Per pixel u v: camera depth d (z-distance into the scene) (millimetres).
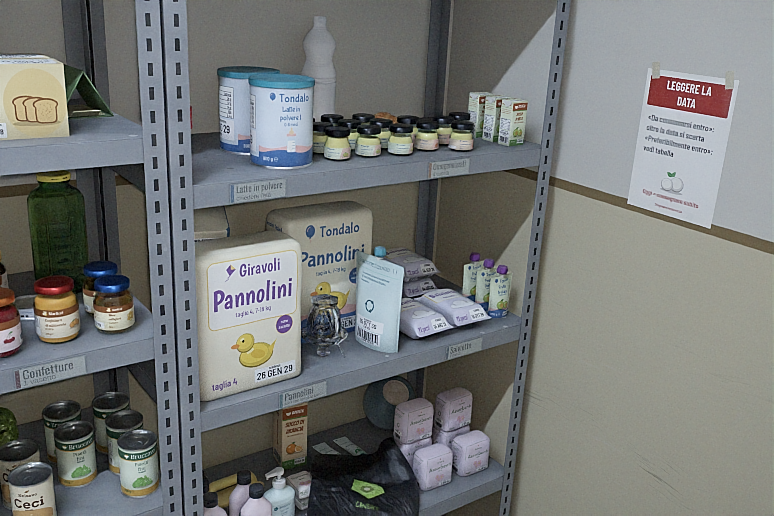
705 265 1626
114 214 1752
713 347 1640
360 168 1555
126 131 1327
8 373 1273
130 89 1706
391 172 1599
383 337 1782
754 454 1600
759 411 1576
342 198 2114
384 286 1758
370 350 1799
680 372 1716
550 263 1986
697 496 1730
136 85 1711
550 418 2073
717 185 1575
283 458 2092
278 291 1570
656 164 1684
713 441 1675
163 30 1254
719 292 1609
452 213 2276
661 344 1746
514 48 1974
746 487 1627
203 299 1477
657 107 1661
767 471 1582
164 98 1297
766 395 1559
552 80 1781
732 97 1520
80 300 1543
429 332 1846
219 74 1585
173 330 1419
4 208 1631
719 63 1532
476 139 1892
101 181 1684
